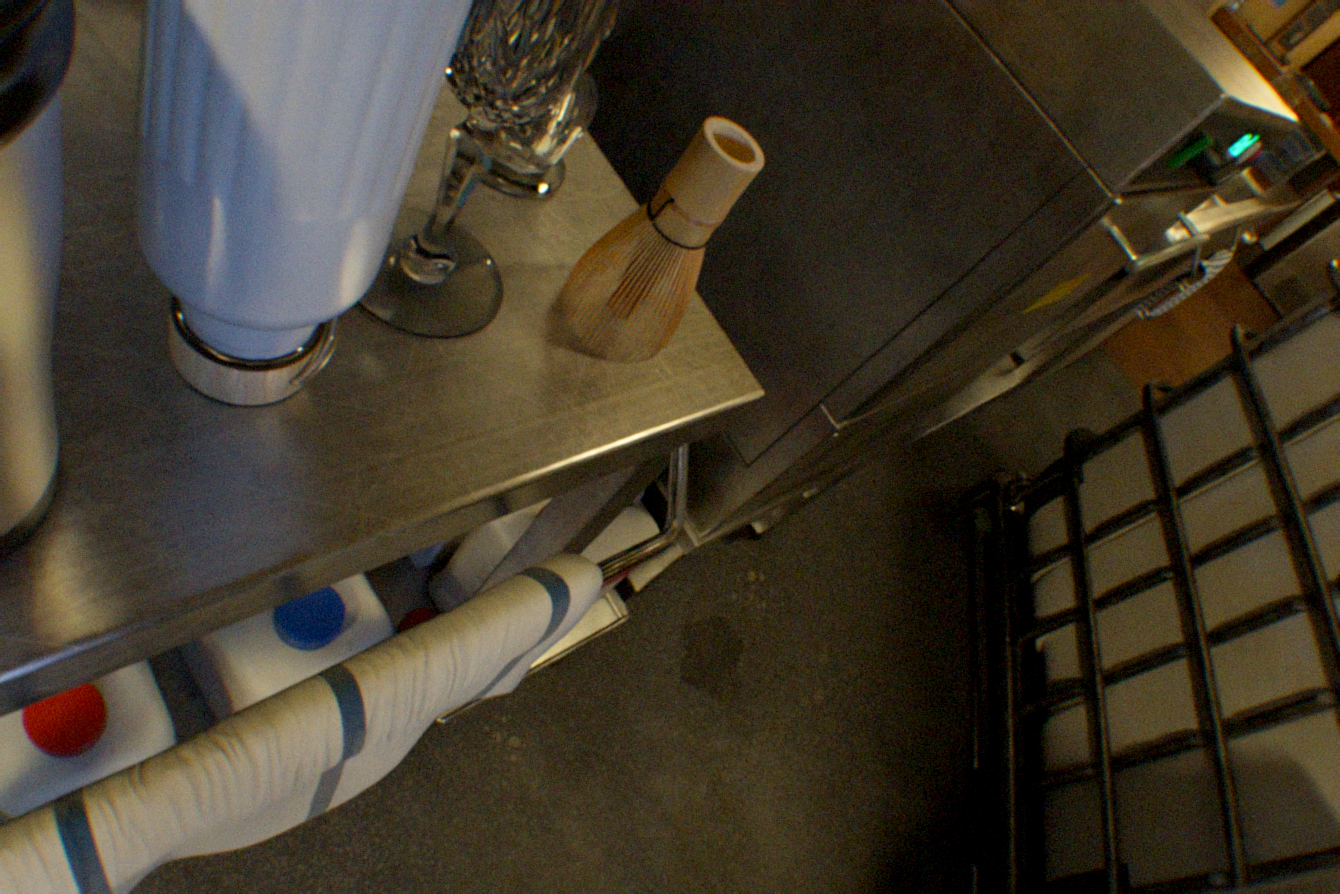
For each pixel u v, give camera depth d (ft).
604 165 1.403
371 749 1.062
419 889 3.244
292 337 0.799
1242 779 3.617
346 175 0.594
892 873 4.482
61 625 0.660
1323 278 15.794
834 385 2.560
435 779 3.504
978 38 1.933
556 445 1.046
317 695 0.950
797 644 4.965
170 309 0.859
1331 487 3.901
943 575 6.036
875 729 4.949
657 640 4.458
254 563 0.779
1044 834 4.611
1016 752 4.954
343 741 0.971
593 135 2.982
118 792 0.788
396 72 0.535
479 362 1.048
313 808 1.229
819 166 2.362
